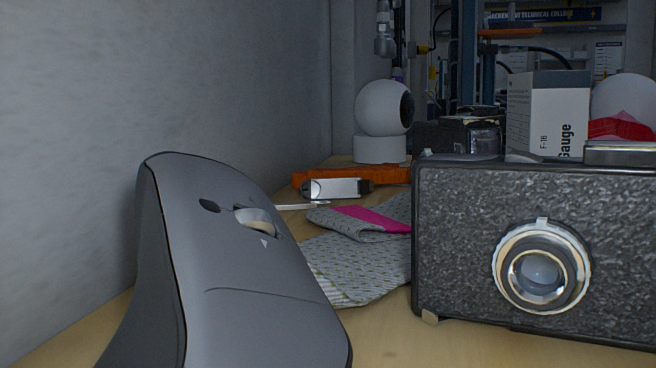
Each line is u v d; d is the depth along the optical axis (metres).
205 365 0.149
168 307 0.162
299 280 0.205
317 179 0.504
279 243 0.209
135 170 0.293
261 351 0.164
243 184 0.216
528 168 0.213
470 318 0.232
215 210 0.187
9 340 0.207
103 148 0.264
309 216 0.415
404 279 0.277
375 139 0.740
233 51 0.435
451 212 0.229
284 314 0.184
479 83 2.216
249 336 0.165
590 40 10.648
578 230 0.209
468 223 0.227
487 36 1.981
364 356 0.207
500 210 0.221
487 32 1.927
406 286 0.280
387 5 0.986
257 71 0.494
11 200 0.207
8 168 0.205
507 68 2.880
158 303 0.165
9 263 0.206
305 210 0.464
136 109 0.293
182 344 0.152
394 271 0.288
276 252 0.203
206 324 0.156
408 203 0.421
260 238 0.199
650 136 0.631
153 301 0.167
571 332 0.216
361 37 1.265
